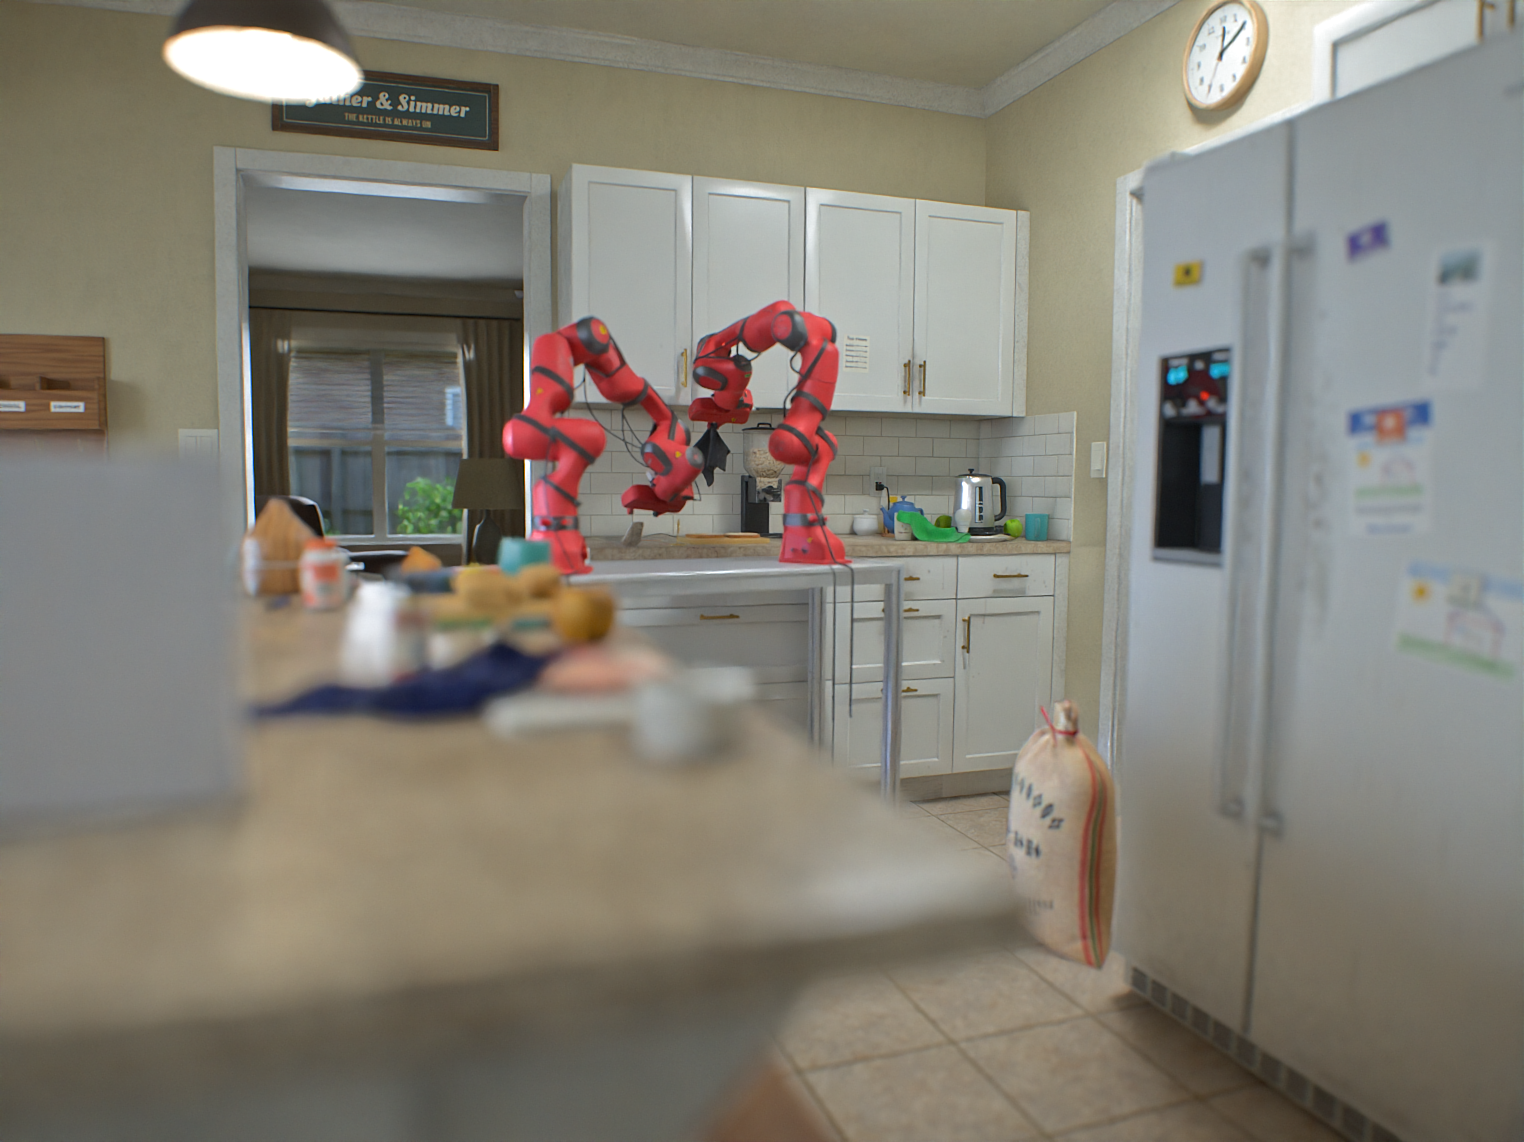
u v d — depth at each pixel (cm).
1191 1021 208.4
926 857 55.3
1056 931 247.4
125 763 60.5
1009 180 400.3
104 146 316.4
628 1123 51.6
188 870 51.9
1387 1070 161.0
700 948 45.8
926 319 377.7
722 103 379.1
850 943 48.2
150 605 60.4
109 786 60.2
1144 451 213.9
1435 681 152.8
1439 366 150.8
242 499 337.6
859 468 409.1
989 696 366.1
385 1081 44.3
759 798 65.5
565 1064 50.3
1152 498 212.0
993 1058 201.9
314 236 655.8
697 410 335.2
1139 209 333.0
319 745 77.3
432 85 345.6
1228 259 190.1
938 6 334.3
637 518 382.1
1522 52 136.7
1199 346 198.0
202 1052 39.4
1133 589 218.3
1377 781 162.7
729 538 343.4
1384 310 159.4
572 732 82.4
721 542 338.3
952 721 361.2
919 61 379.4
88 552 58.8
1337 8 255.6
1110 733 349.0
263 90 157.2
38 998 38.5
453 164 350.9
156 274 324.7
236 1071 39.9
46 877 50.5
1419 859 155.7
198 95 323.7
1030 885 252.5
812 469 303.5
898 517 365.3
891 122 401.3
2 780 57.7
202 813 61.0
